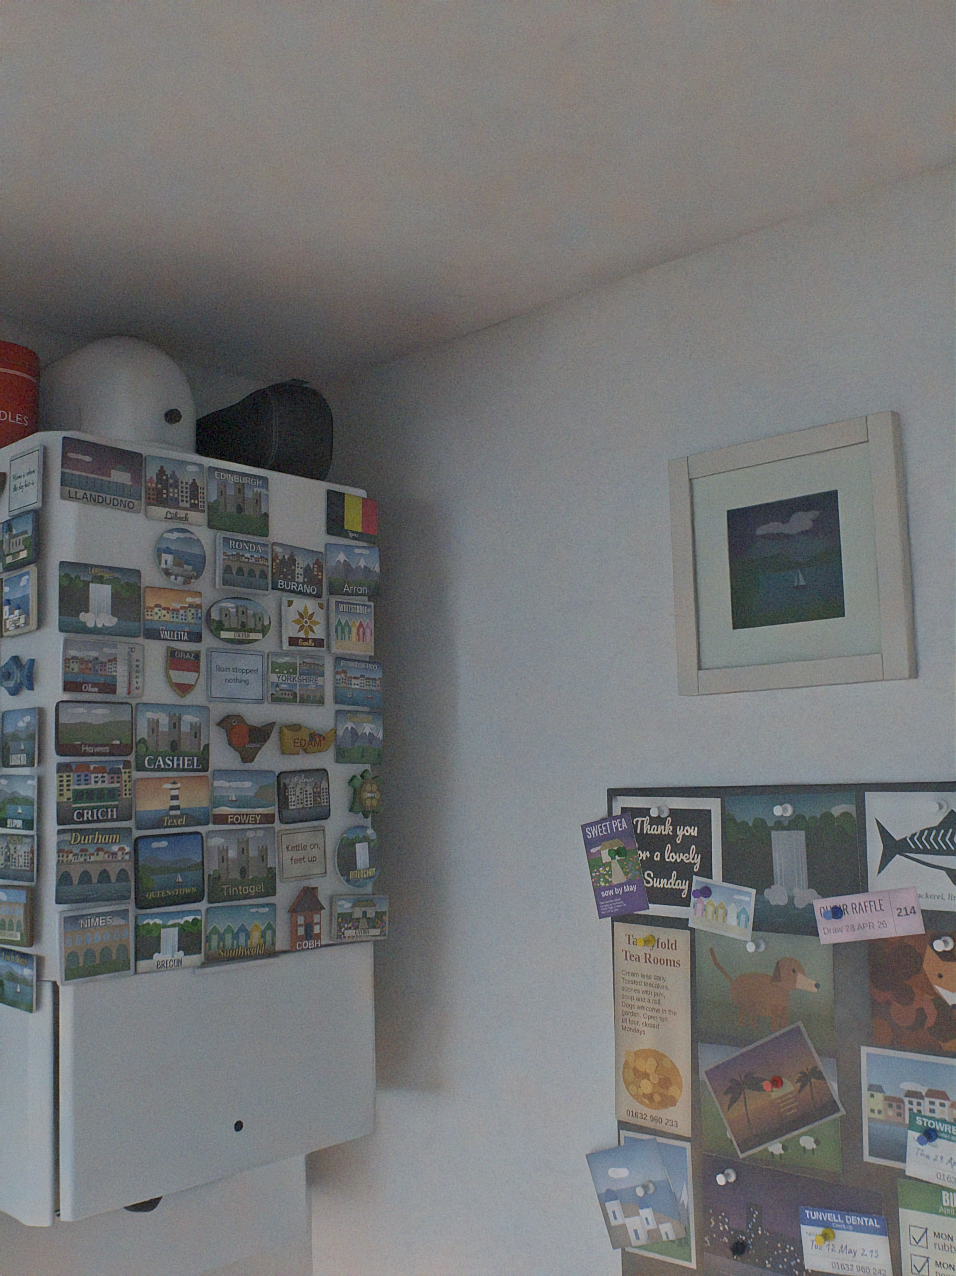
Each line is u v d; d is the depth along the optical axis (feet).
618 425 4.315
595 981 4.222
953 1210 3.284
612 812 4.165
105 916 3.492
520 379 4.649
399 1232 4.786
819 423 3.781
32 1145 3.369
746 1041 3.757
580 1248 4.185
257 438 4.337
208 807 3.804
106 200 3.652
